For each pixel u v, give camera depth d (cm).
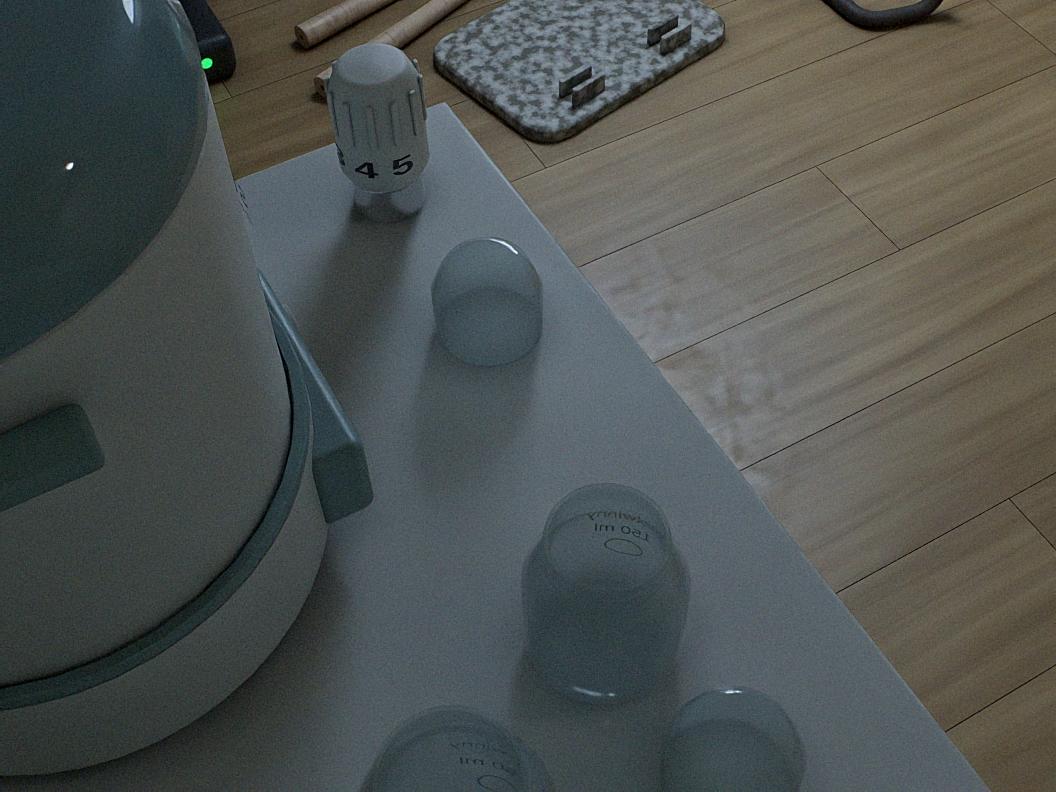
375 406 65.8
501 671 57.0
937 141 193.9
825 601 58.6
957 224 183.6
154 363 42.1
